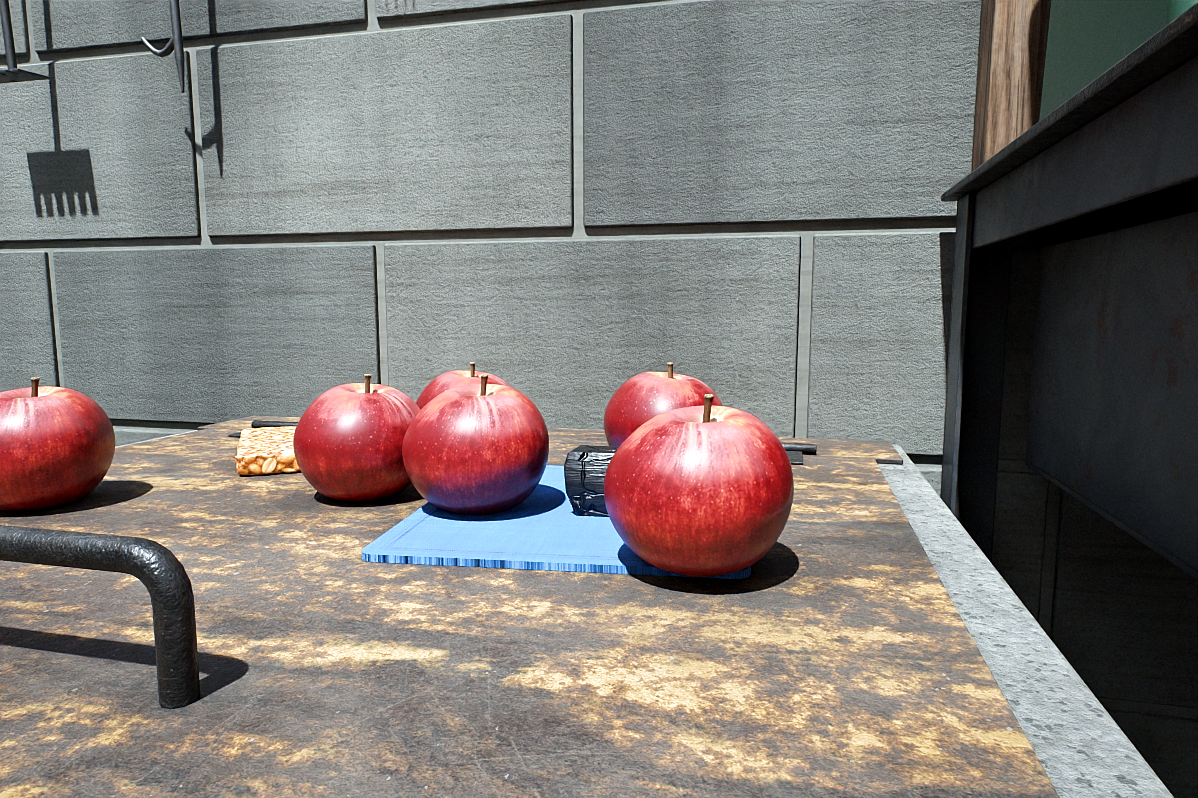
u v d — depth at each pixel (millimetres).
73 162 808
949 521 400
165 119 774
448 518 374
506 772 176
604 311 686
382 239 737
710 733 192
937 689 214
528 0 670
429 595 284
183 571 206
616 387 692
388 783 172
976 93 577
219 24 746
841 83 616
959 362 562
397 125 713
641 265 673
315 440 396
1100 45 376
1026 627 268
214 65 753
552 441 615
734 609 271
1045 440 508
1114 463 400
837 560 323
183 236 787
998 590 303
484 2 679
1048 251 514
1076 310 460
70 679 220
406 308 733
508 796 167
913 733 192
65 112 803
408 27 705
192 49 763
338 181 735
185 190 778
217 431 658
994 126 541
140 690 214
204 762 180
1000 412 592
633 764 179
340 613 267
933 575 305
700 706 205
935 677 221
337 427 396
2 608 272
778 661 231
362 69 715
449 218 712
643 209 667
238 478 478
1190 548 323
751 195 643
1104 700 627
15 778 174
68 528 370
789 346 650
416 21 702
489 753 183
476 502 364
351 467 396
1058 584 621
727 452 272
